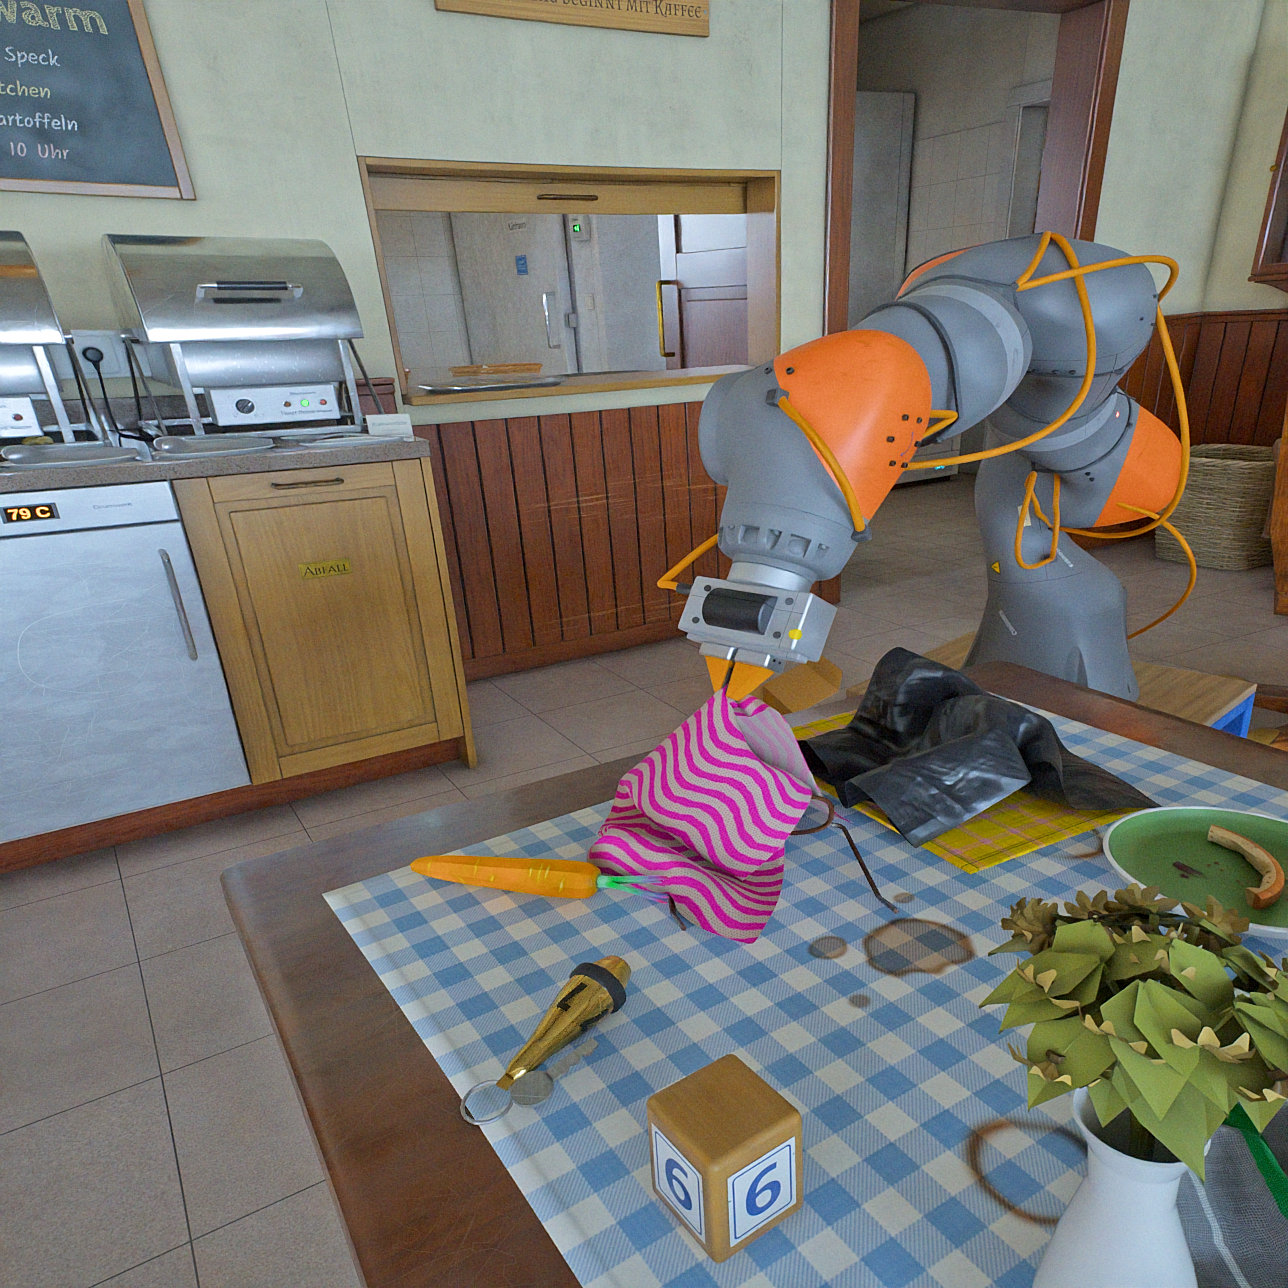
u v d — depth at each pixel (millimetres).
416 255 6780
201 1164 1414
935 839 778
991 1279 449
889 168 5997
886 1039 581
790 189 3120
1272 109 3834
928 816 769
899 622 3495
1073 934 367
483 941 682
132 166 2329
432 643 2354
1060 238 976
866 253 6105
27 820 2050
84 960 1857
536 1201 492
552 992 629
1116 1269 381
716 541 826
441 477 2856
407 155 2586
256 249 2131
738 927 676
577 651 3252
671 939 674
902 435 742
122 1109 1517
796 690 2709
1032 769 830
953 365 834
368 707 2332
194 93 2352
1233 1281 445
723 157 2985
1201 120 3838
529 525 3032
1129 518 1366
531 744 2638
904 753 912
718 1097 469
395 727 2388
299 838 2224
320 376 2212
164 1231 1323
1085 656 1415
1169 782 861
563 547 3110
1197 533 3966
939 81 5799
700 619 770
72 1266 1290
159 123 2329
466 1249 472
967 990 618
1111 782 836
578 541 3129
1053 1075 336
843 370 723
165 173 2360
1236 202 3993
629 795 828
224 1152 1429
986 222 5724
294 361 2179
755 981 631
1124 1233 378
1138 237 3883
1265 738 2287
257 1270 1264
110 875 2124
